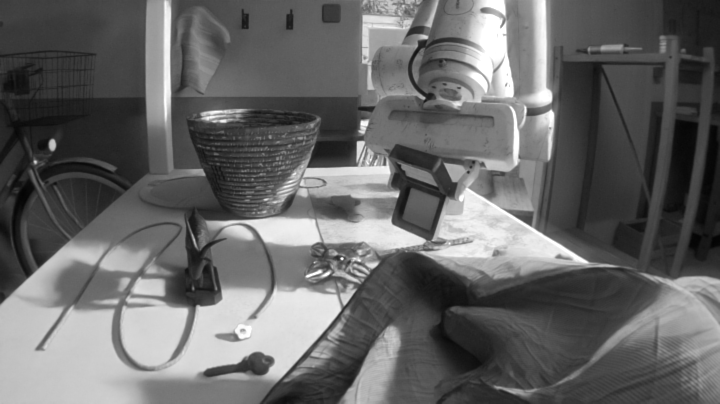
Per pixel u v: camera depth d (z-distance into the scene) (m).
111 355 0.237
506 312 0.198
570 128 1.899
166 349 0.255
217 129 0.482
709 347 0.098
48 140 1.190
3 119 1.495
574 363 0.149
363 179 0.759
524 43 0.959
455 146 0.428
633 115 1.978
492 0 0.496
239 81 1.664
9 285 1.462
